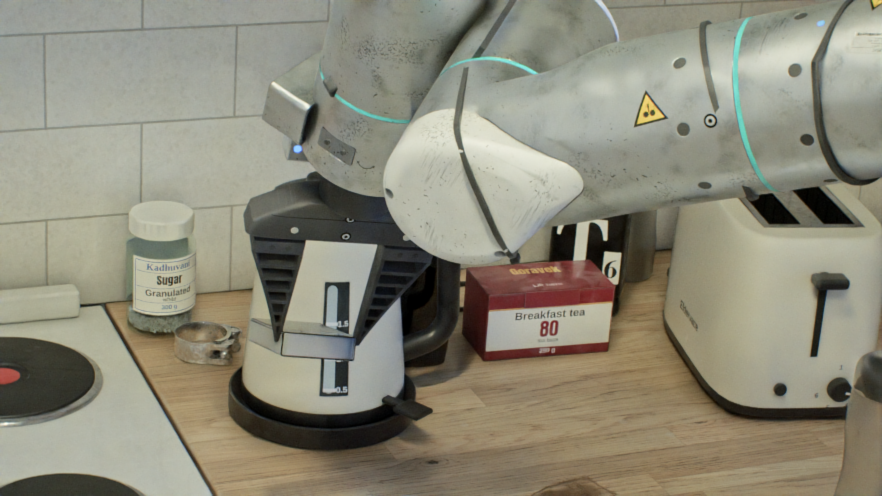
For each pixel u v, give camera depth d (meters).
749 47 1.150
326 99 1.386
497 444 1.920
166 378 2.007
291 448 1.887
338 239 1.493
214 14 2.086
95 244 2.134
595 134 1.189
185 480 1.814
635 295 2.277
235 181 2.166
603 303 2.106
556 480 1.862
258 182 2.177
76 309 2.117
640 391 2.047
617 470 1.887
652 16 2.280
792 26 1.145
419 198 1.242
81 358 2.014
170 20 2.070
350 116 1.376
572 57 1.303
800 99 1.128
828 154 1.131
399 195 1.246
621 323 2.202
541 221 1.229
